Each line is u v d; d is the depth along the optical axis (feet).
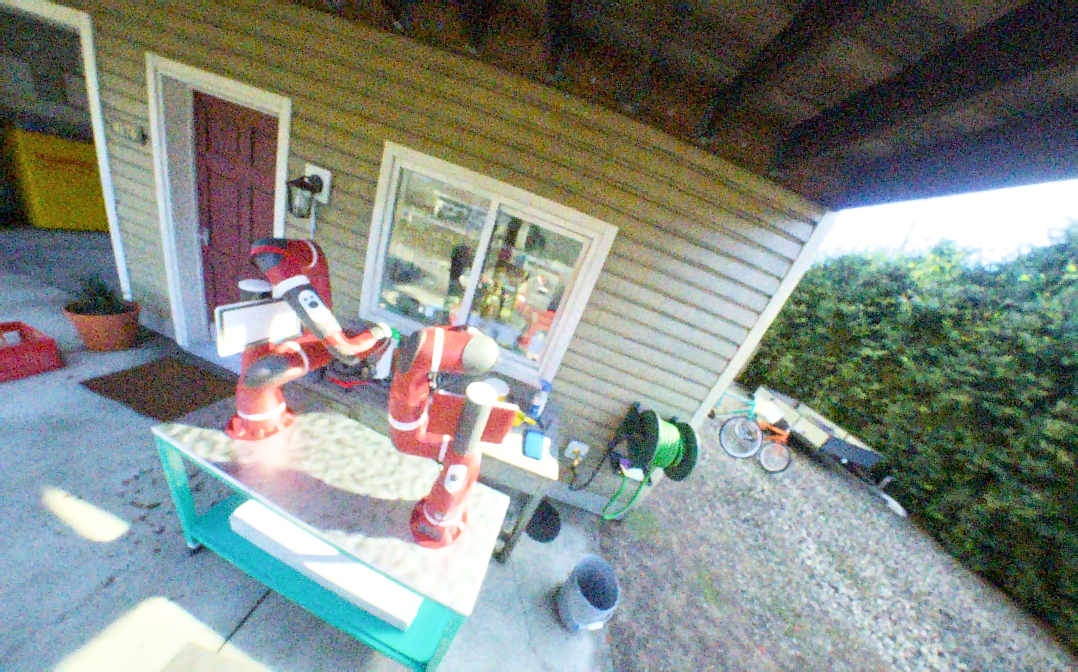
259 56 4.298
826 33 1.795
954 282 14.969
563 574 5.177
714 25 2.744
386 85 4.229
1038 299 12.898
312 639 3.230
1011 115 2.185
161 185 5.180
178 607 2.990
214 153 5.379
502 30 3.688
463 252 22.755
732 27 2.676
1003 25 1.614
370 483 3.063
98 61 4.512
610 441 6.071
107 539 3.212
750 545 7.532
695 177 4.191
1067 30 1.304
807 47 1.965
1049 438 9.637
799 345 22.772
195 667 1.832
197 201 5.768
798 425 15.120
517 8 3.540
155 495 3.839
